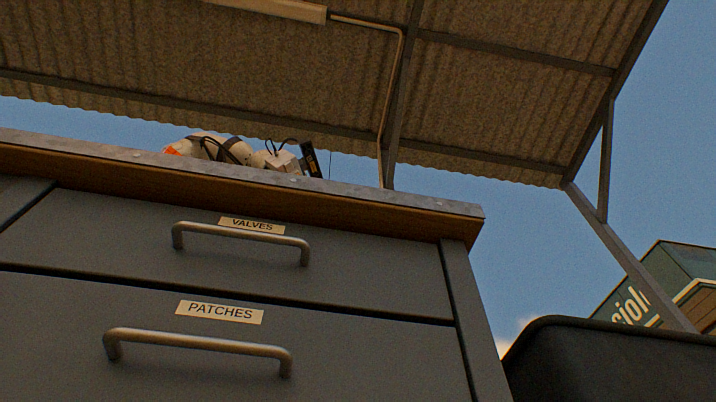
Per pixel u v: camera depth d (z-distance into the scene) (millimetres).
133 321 381
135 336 330
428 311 461
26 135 514
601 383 510
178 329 383
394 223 560
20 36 1765
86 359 344
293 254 496
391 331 428
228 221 522
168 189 529
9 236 437
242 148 977
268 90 1898
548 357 553
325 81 1879
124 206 509
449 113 1976
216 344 337
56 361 338
